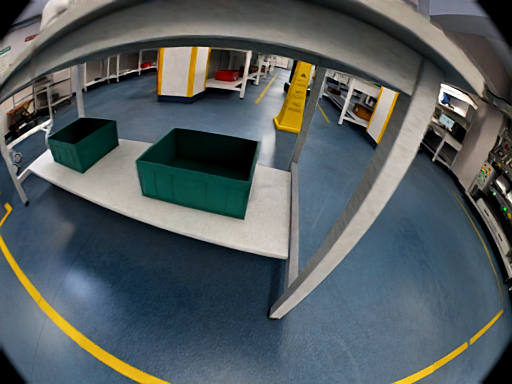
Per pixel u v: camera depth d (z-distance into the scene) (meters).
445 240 1.138
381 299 0.726
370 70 0.151
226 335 0.561
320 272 0.377
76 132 0.851
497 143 1.321
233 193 0.632
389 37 0.119
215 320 0.599
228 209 0.680
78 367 0.253
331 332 0.604
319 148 1.852
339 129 2.568
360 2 0.080
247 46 0.741
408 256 0.958
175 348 0.481
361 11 0.095
